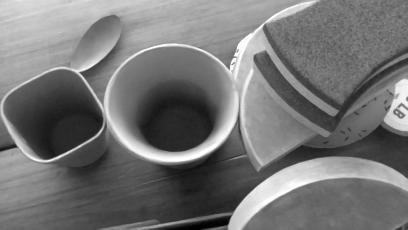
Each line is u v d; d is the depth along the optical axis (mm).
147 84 529
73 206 596
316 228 461
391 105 591
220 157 604
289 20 441
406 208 459
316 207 455
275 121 479
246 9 638
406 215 461
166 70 524
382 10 443
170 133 603
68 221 593
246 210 462
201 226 519
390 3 445
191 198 596
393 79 488
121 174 602
